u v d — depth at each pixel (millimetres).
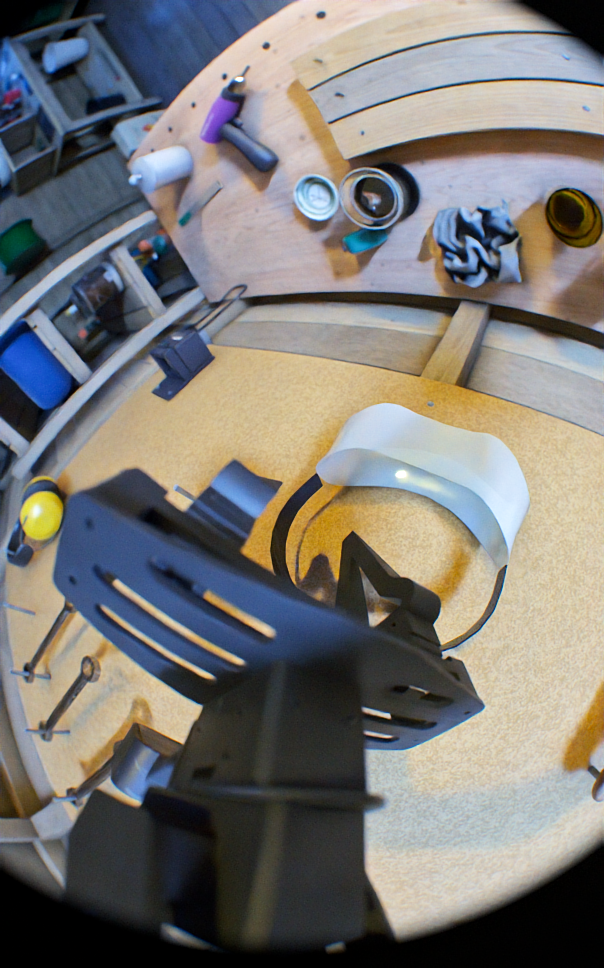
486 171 195
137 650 62
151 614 59
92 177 1112
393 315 530
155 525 67
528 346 343
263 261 631
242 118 292
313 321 633
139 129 789
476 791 60
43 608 300
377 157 273
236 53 147
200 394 471
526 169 151
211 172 448
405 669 53
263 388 407
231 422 385
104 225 1386
